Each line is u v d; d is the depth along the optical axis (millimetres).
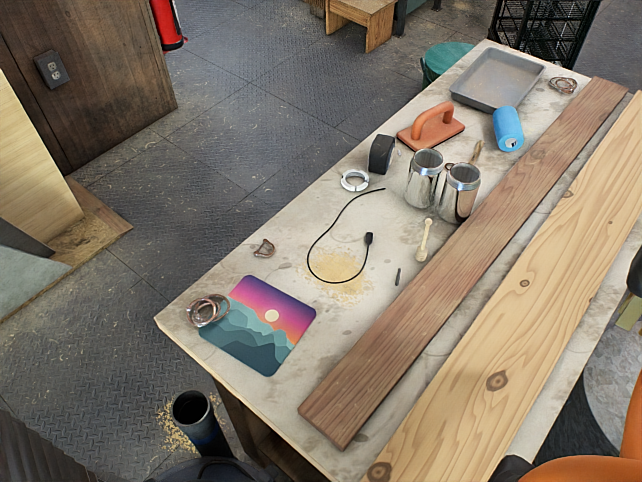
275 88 2764
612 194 1039
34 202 1937
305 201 1055
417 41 3061
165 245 2081
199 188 2286
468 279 908
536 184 1058
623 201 1026
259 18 3242
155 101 2520
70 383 1710
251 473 1082
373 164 1081
